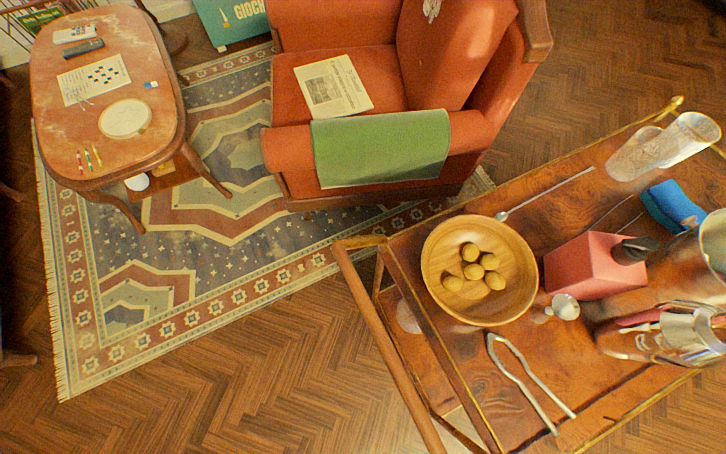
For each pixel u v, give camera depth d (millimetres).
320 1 1175
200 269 1371
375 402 1172
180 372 1215
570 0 2097
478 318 494
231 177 1556
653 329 399
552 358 508
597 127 1676
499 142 1640
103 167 1042
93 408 1168
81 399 1180
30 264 1390
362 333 1269
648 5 2073
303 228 1446
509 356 509
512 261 540
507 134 1660
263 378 1205
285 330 1275
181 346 1252
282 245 1413
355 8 1200
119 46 1272
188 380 1204
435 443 354
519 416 476
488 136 929
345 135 891
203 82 1810
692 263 454
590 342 517
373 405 1168
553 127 1677
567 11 2053
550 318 532
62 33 1273
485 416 476
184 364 1226
